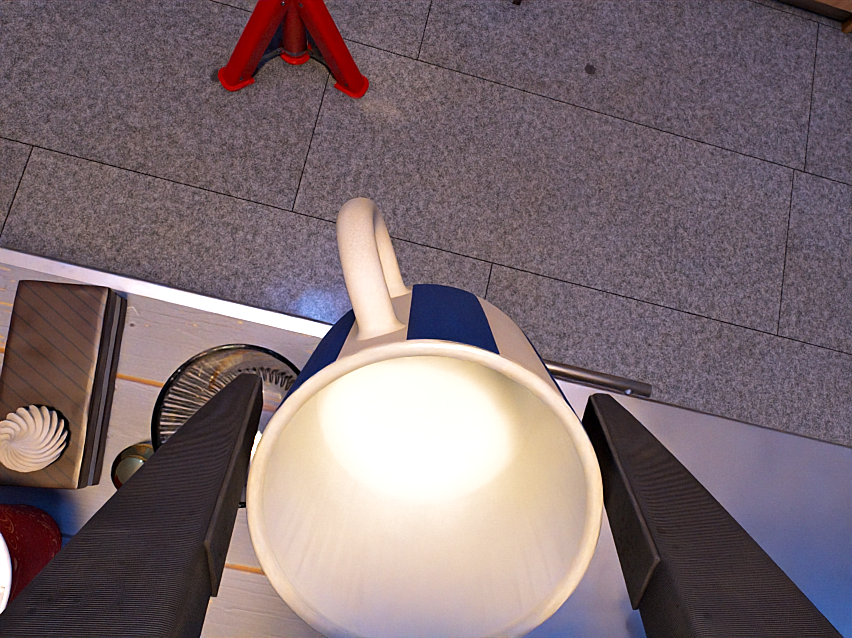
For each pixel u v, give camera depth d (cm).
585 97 154.3
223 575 42.8
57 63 135.7
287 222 137.6
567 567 16.7
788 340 151.7
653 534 13.9
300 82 143.5
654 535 13.8
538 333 142.2
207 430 15.2
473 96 149.7
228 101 140.1
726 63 162.4
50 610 11.0
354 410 24.2
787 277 154.6
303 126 141.9
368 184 141.9
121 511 13.0
